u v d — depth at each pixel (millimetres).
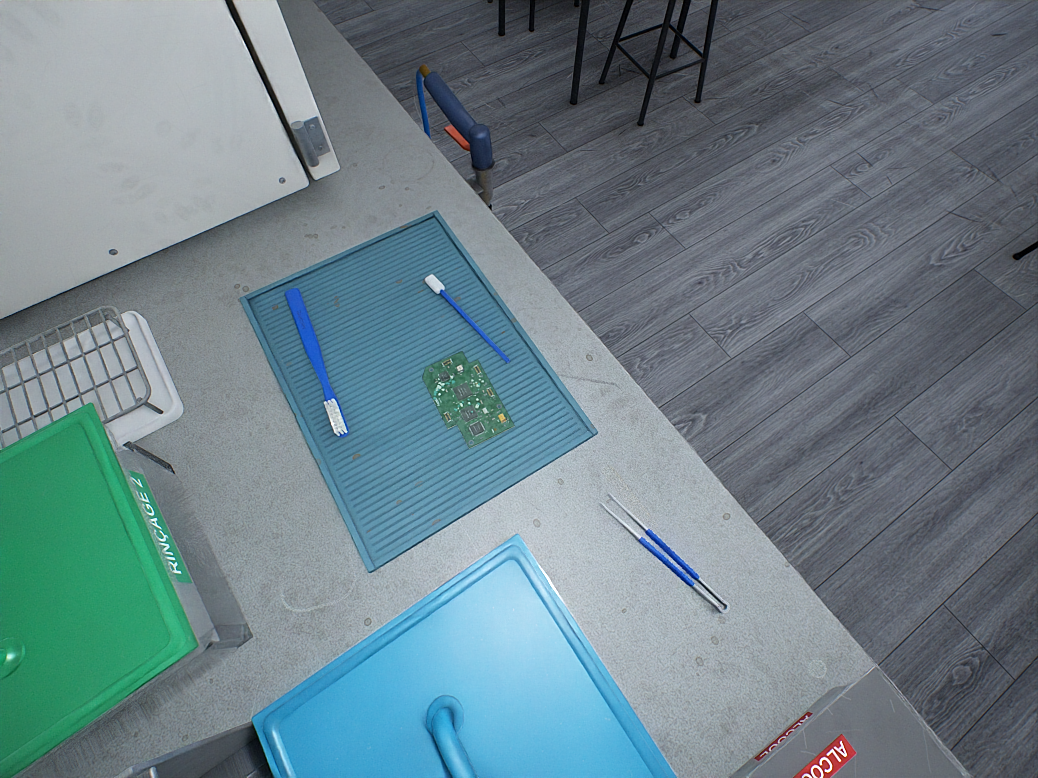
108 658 283
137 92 395
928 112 1969
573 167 1829
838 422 1424
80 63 364
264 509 419
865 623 1209
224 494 424
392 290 508
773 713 363
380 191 568
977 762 1098
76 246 456
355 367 472
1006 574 1259
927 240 1703
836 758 318
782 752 319
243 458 437
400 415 452
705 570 403
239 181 495
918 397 1459
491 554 308
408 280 513
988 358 1515
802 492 1339
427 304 501
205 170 469
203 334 488
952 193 1793
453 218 553
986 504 1332
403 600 391
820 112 1964
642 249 1675
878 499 1334
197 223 504
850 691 333
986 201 1778
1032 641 1198
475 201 563
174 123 425
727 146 1882
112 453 332
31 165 393
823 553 1275
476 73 2042
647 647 379
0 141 372
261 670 370
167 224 487
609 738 269
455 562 403
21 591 297
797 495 1336
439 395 459
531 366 474
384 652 285
